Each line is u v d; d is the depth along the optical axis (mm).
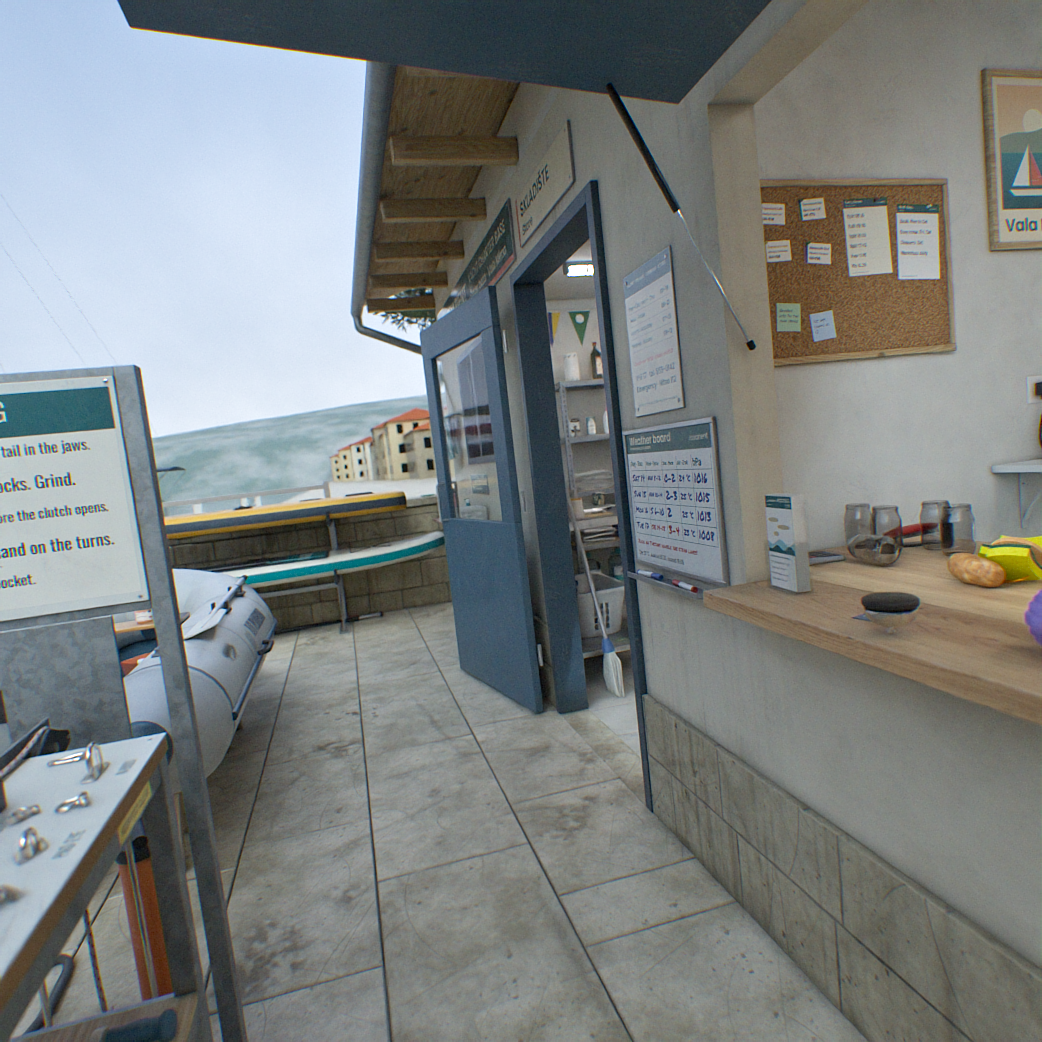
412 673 4249
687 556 1890
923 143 1980
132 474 1329
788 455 1927
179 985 1179
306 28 1271
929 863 1193
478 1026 1532
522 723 3250
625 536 2249
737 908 1819
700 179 1599
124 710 1345
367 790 2758
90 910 2136
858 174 1931
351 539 6109
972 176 2030
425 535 5812
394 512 6191
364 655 4805
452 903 1973
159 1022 1070
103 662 1331
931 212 1988
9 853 825
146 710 1916
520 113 2787
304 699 3980
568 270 4482
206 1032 1199
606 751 2847
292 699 4005
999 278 2077
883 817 1288
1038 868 993
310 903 2047
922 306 2000
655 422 1984
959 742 1098
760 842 1685
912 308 1992
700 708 1946
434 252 4090
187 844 2473
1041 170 2079
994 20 2017
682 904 1859
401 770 2888
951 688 950
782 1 1264
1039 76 2051
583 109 2184
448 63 1383
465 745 3071
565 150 2342
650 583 2011
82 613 1325
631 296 2014
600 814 2364
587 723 3162
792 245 1880
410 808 2554
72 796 968
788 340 1894
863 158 1932
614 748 2867
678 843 2143
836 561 1760
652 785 2308
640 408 2054
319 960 1799
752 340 1567
